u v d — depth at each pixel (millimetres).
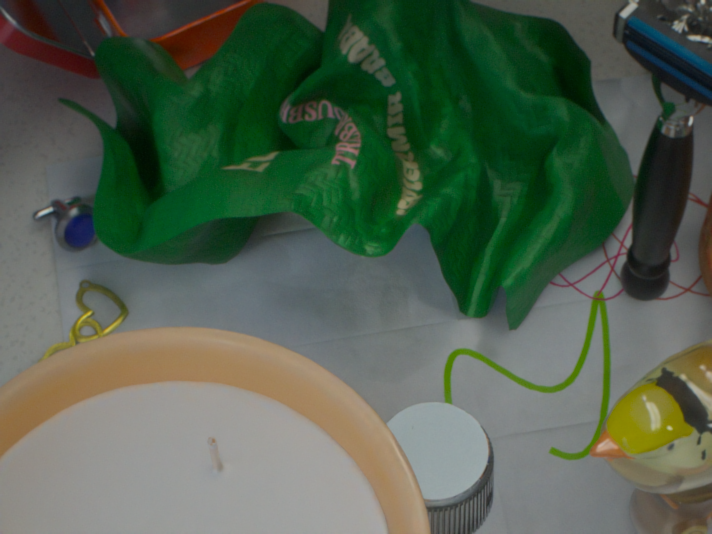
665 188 532
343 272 596
